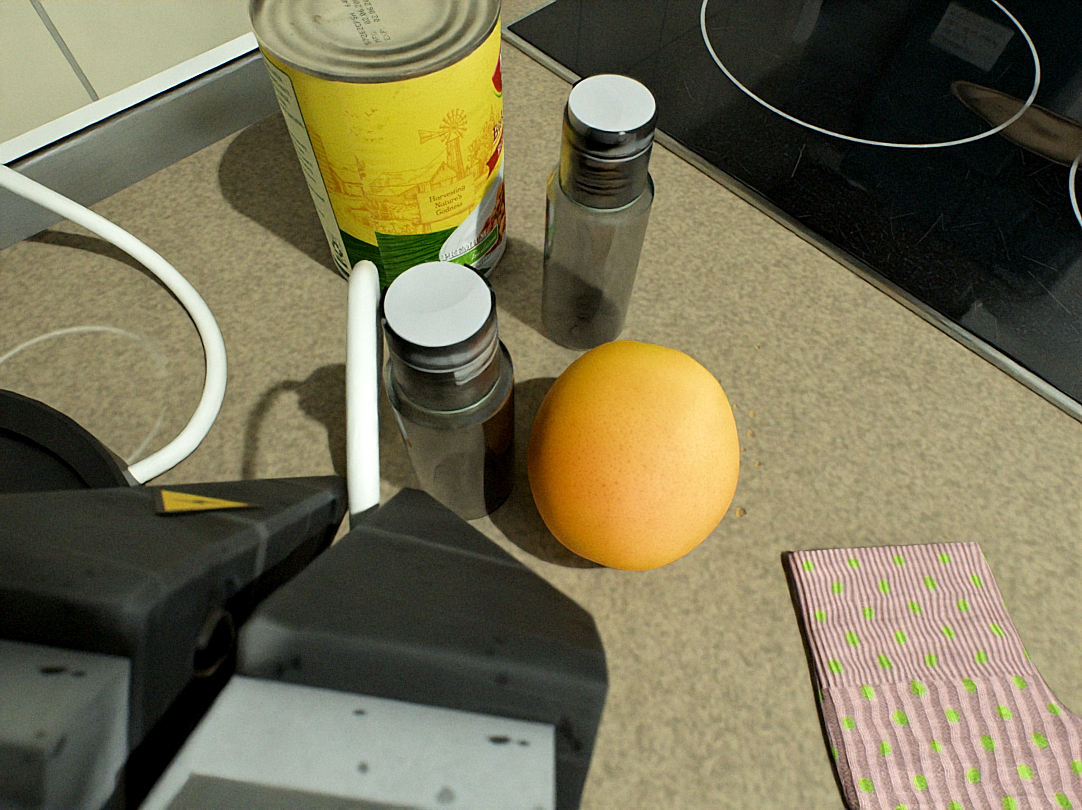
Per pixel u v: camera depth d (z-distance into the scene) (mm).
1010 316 276
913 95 345
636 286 284
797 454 247
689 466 176
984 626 214
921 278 284
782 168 315
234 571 62
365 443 96
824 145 324
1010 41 370
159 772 54
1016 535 235
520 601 59
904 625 213
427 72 191
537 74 352
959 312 276
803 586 219
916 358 270
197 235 290
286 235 292
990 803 190
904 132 330
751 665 211
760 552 229
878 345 273
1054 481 245
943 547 226
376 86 190
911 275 285
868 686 204
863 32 370
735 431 193
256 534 67
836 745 197
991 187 313
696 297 282
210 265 282
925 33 371
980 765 195
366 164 213
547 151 323
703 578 224
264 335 266
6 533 53
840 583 219
